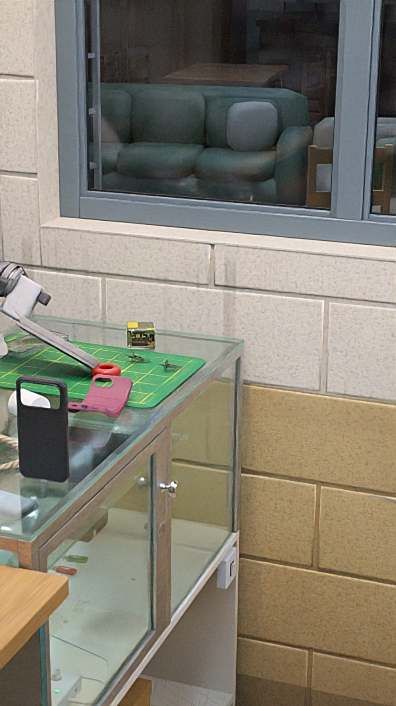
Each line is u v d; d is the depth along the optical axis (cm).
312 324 252.2
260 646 280.3
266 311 254.9
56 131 269.2
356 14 239.7
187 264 257.8
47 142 265.7
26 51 256.0
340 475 260.2
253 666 282.6
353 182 250.0
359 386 252.7
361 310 247.6
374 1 238.6
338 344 251.6
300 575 271.1
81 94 265.9
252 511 270.4
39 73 258.3
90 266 265.9
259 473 267.3
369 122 246.0
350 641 271.7
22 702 175.4
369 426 254.5
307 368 255.6
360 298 246.9
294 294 251.9
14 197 267.5
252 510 270.3
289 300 252.4
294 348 255.2
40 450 184.9
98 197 271.9
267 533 270.7
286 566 271.8
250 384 261.6
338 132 248.8
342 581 267.9
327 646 274.1
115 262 263.5
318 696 278.9
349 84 244.3
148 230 263.6
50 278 270.5
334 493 262.0
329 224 254.2
